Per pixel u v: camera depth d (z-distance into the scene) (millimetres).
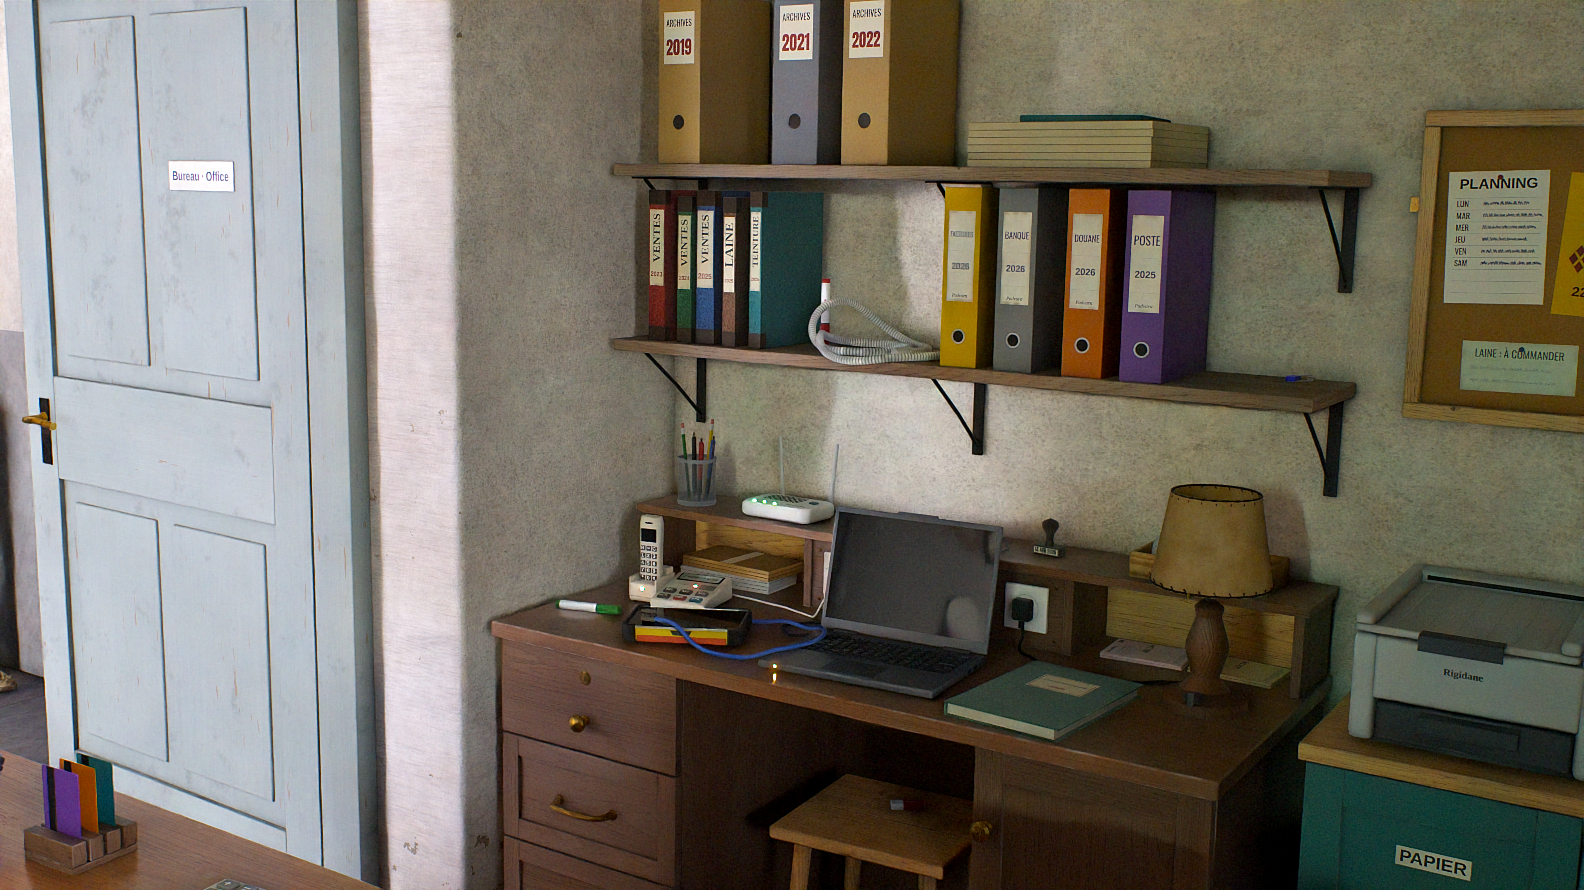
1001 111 2952
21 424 4872
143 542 3488
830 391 3237
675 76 3034
